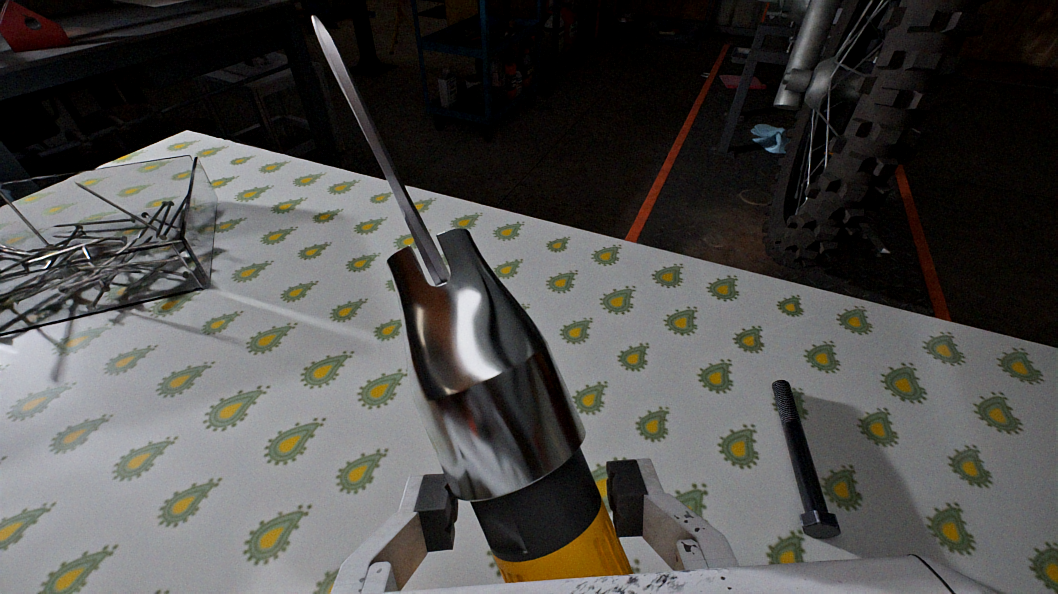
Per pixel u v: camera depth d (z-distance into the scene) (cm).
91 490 36.9
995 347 49.1
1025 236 204.7
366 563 12.1
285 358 46.9
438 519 13.9
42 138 240.7
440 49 241.4
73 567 32.9
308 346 48.1
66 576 32.5
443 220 65.7
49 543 34.0
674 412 42.7
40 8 110.2
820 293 55.1
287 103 310.7
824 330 50.6
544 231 64.0
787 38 236.5
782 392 42.8
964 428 41.9
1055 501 37.1
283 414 42.1
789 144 116.3
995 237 203.9
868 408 43.3
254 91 201.6
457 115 262.5
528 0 374.5
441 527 14.0
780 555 33.9
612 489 14.5
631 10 459.6
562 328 50.4
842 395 44.3
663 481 37.9
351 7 333.3
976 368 47.0
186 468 38.3
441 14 488.0
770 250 91.0
